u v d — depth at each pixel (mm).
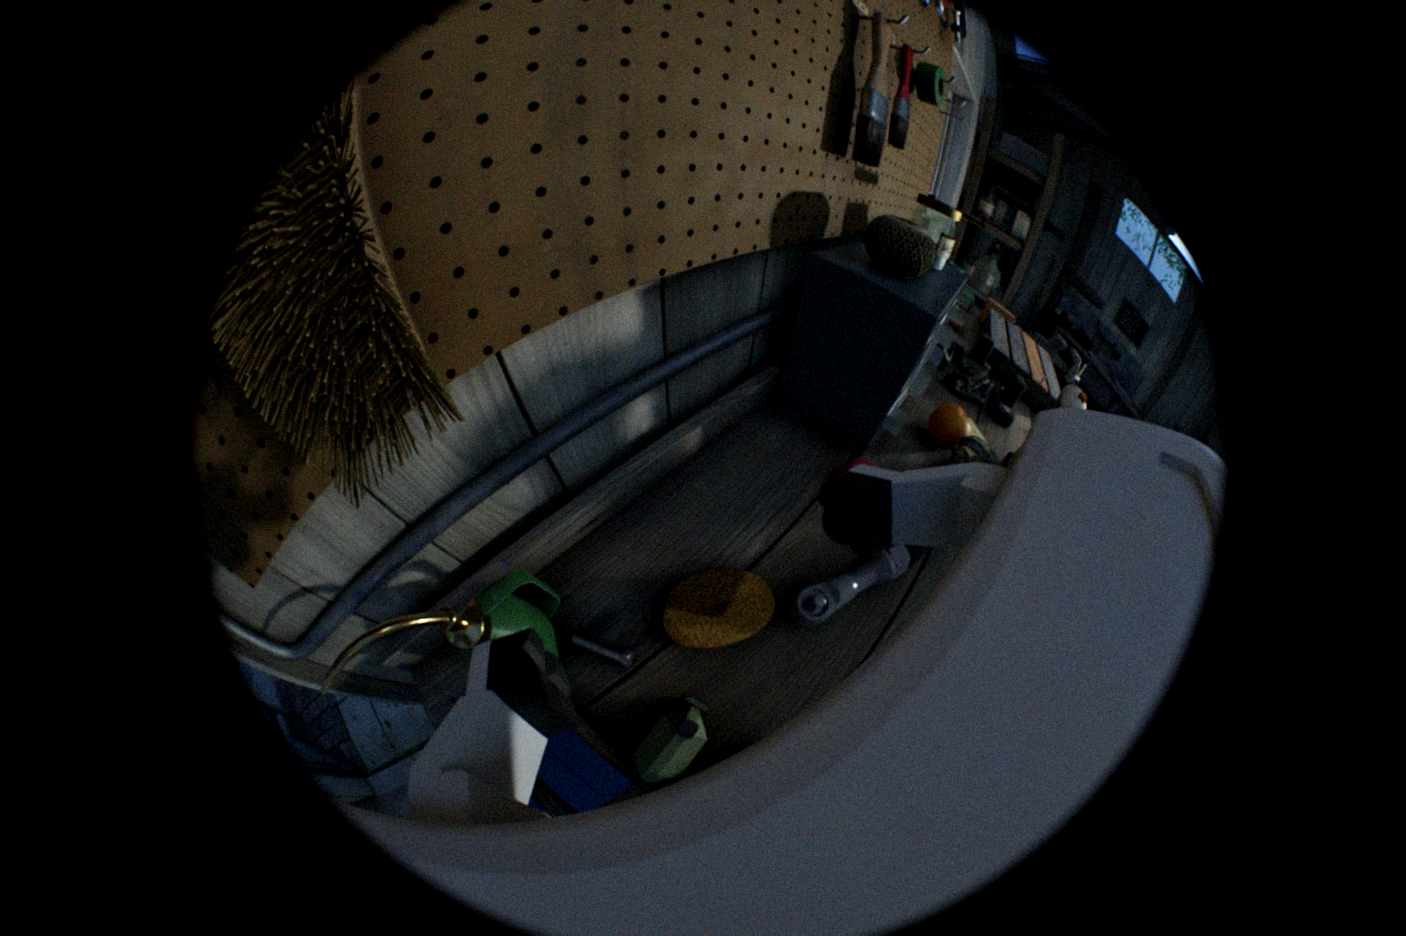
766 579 305
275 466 53
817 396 399
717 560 315
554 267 149
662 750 156
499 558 253
